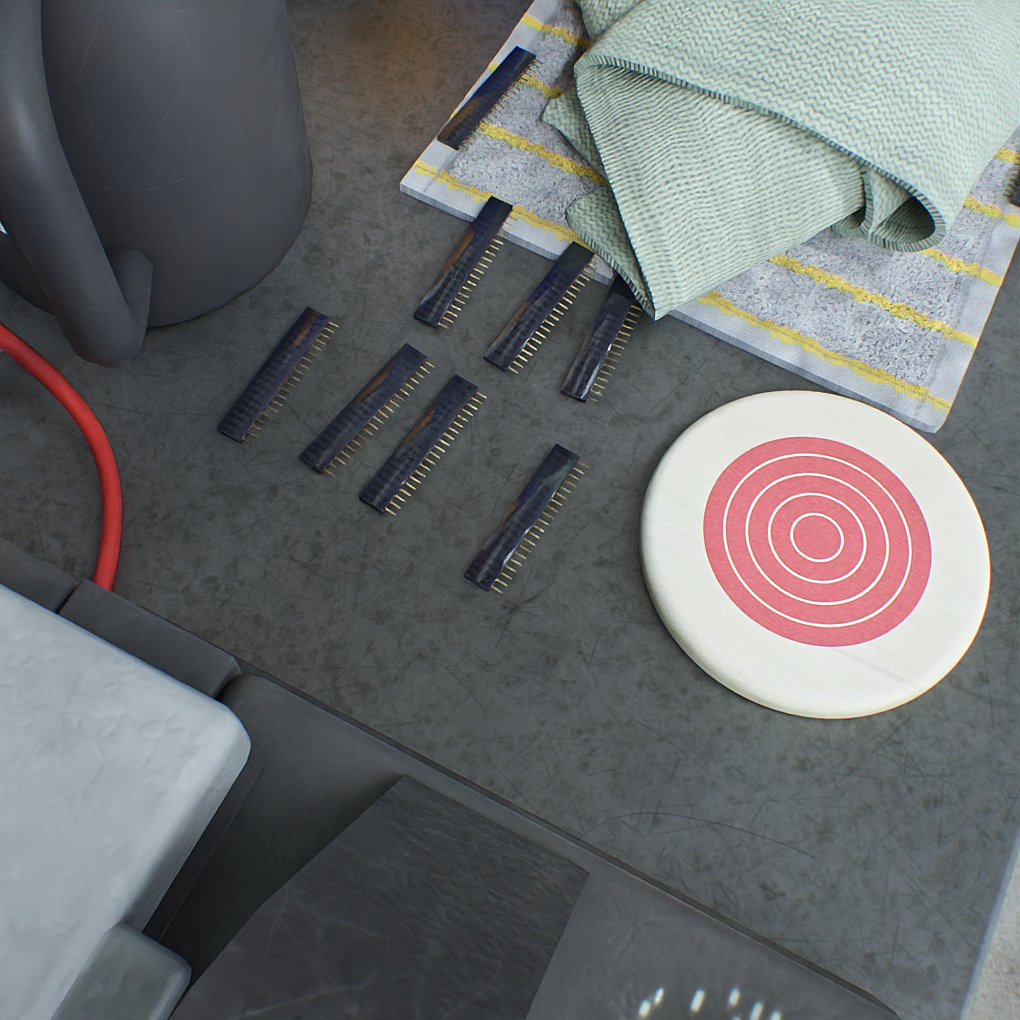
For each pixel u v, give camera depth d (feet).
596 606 1.145
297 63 1.446
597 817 1.057
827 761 1.085
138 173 1.043
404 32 1.474
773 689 1.081
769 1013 0.400
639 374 1.263
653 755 1.083
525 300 1.301
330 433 1.211
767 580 1.127
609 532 1.180
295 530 1.171
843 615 1.114
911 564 1.139
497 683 1.108
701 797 1.067
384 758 0.435
